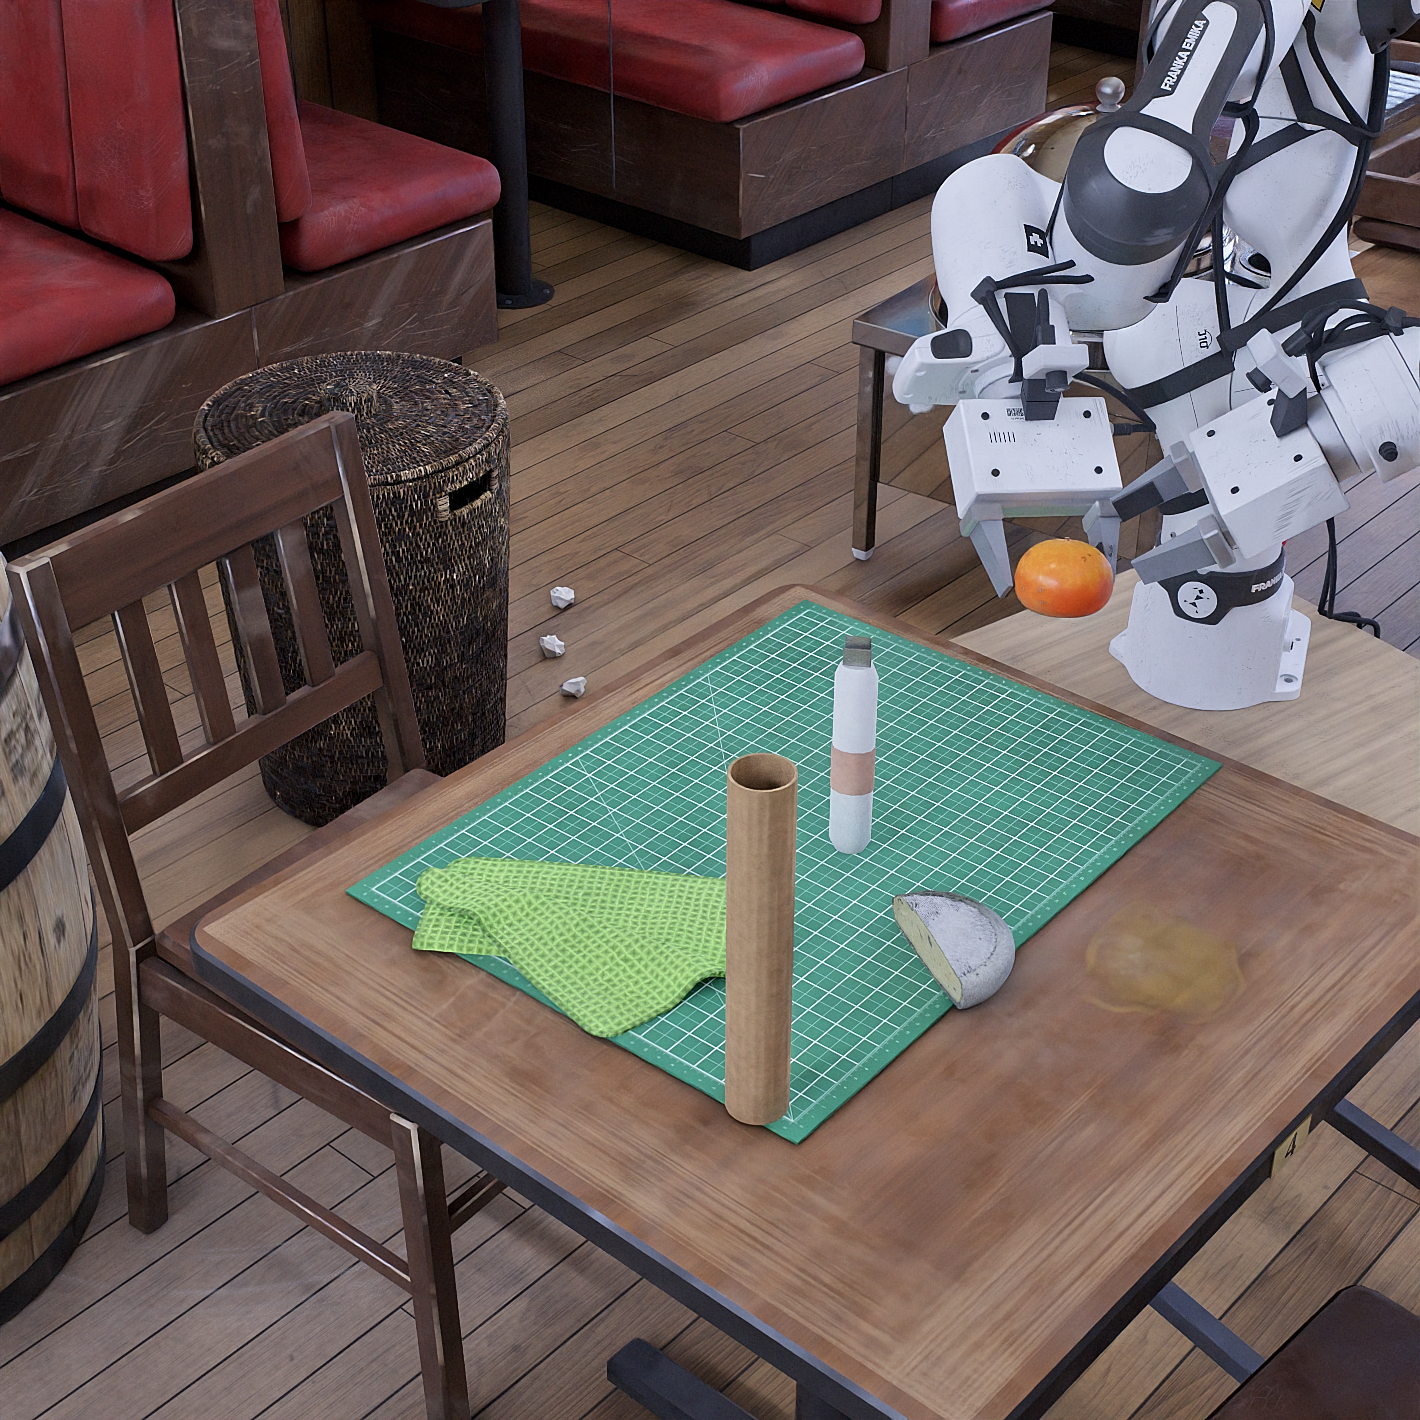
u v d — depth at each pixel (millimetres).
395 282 4074
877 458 3696
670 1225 1480
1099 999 1673
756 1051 1518
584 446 4172
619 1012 1651
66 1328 2384
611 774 1917
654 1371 2280
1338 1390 1739
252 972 1701
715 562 3796
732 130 4669
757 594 3704
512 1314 2399
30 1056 2247
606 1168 1525
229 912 1763
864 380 3619
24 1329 2383
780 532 3886
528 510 3956
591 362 4494
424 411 2974
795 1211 1491
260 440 2896
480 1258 2466
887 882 1788
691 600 3687
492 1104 1578
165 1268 2455
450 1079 1600
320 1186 2559
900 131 5073
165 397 3774
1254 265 3816
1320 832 1852
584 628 3612
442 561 2919
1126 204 1567
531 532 3887
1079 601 1552
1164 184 1565
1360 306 1483
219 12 3579
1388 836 1847
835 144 4909
